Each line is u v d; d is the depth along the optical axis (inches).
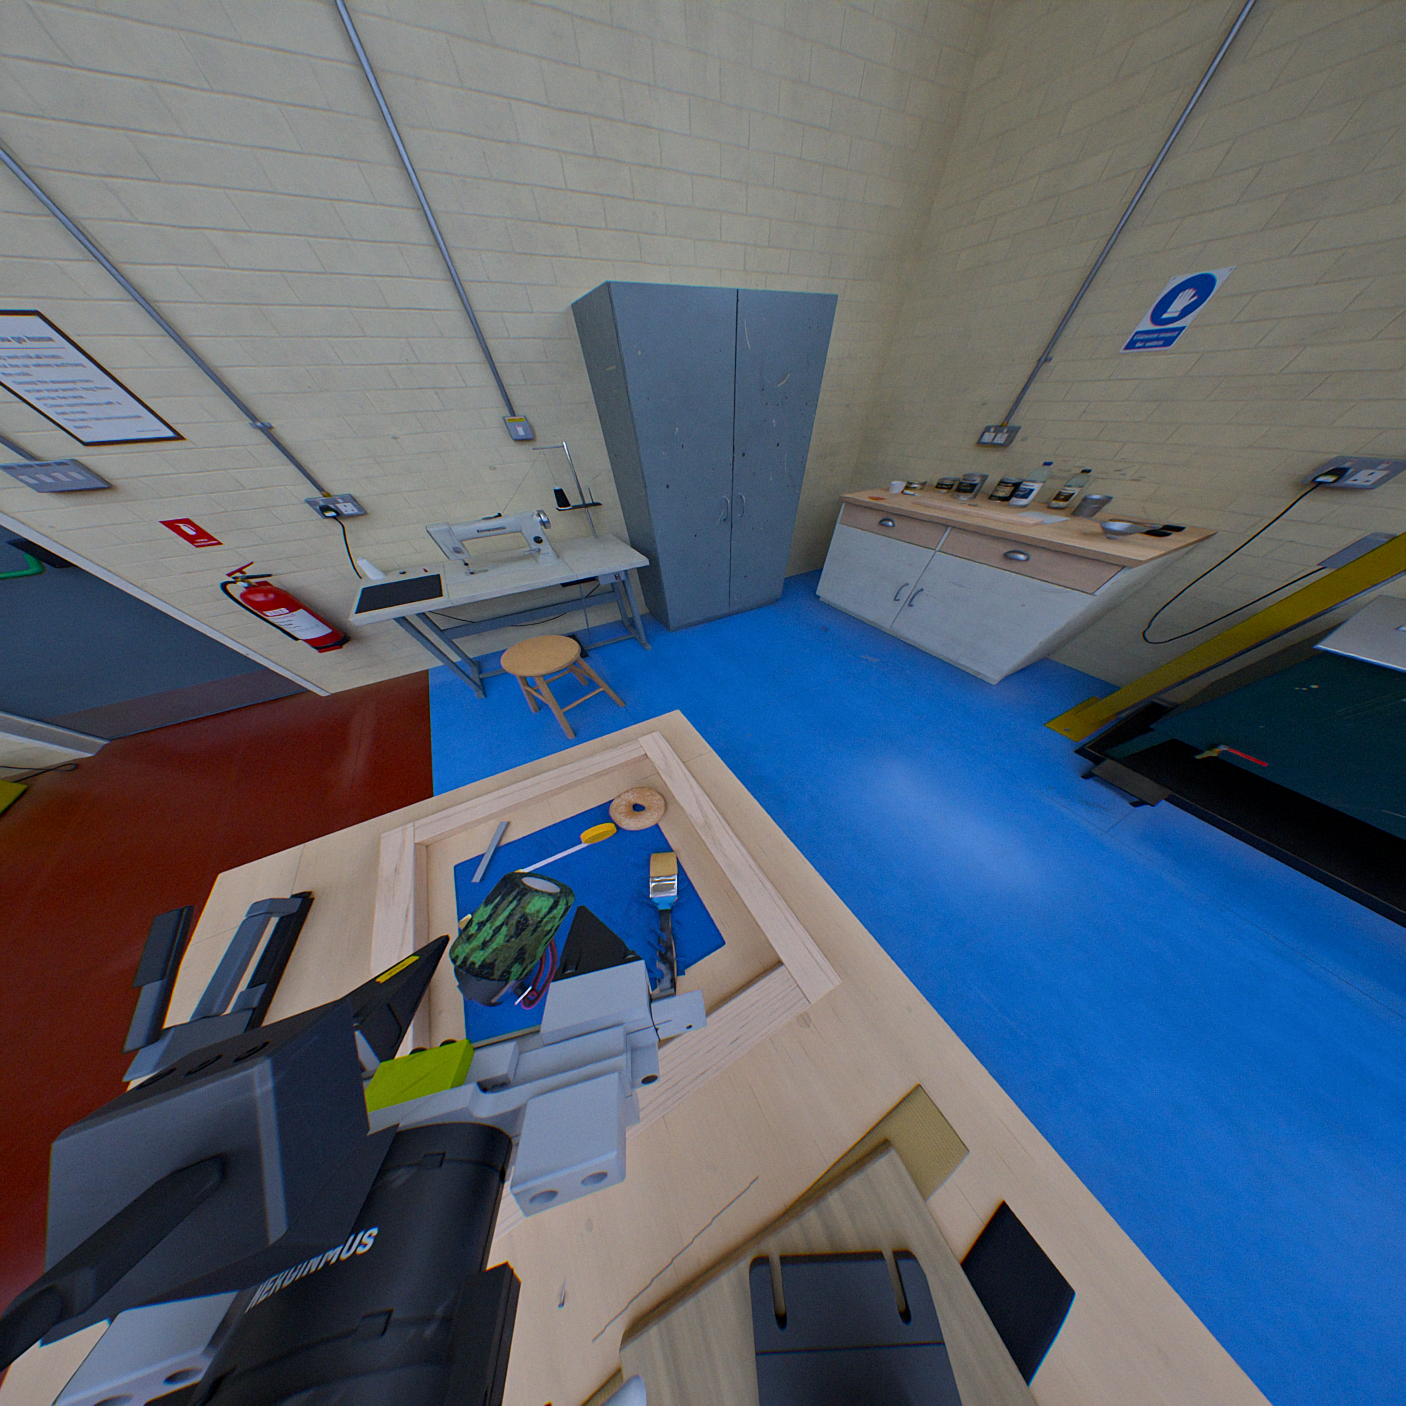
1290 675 37.21
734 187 47.93
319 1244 3.17
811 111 45.92
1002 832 48.61
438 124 36.07
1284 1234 25.43
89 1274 2.26
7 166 29.25
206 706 71.36
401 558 63.79
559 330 50.88
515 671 52.21
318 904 18.46
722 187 47.46
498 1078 4.83
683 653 84.58
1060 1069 31.84
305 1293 3.18
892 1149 11.62
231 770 61.79
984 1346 9.20
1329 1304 23.49
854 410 81.19
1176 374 48.14
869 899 42.87
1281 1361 22.19
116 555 48.55
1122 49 40.75
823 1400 8.63
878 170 52.85
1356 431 40.53
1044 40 44.25
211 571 54.00
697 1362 9.17
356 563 61.38
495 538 68.19
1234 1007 34.53
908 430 78.73
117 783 60.46
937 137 52.96
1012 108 48.42
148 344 38.14
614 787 23.33
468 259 42.97
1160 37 38.83
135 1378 3.33
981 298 59.62
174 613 55.50
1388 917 39.39
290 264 38.25
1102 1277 10.12
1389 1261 24.54
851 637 87.37
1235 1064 31.71
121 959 40.81
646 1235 10.87
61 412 38.79
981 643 67.52
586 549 68.74
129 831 53.38
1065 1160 28.15
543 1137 4.14
